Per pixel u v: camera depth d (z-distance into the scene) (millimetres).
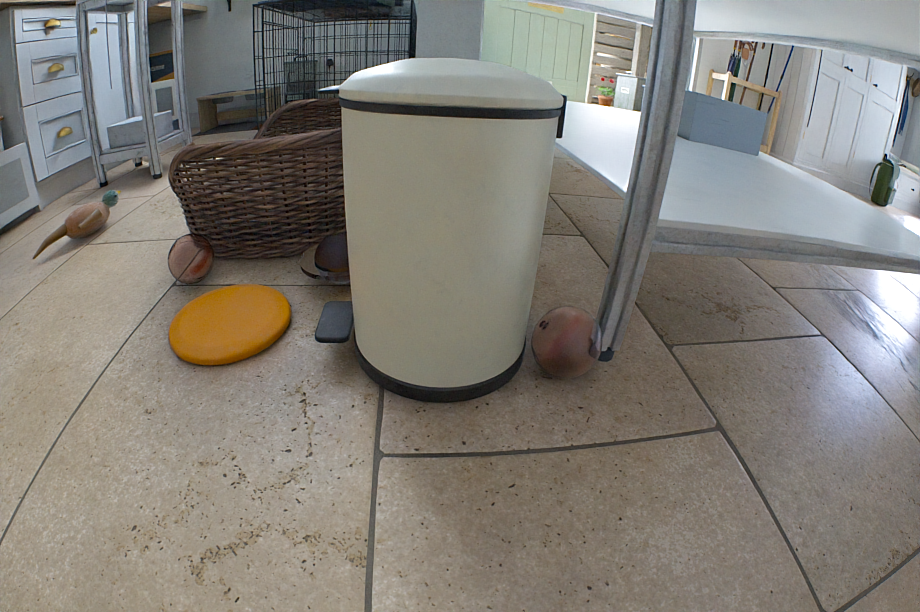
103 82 1365
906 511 308
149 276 736
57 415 401
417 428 479
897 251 545
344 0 1264
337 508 378
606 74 4794
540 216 451
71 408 418
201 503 354
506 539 361
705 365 597
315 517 365
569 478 424
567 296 756
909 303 858
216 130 2331
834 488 372
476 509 389
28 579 210
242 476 393
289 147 683
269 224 774
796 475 401
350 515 373
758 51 2485
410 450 450
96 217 897
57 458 346
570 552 347
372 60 2490
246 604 275
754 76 2604
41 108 1005
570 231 1029
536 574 328
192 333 560
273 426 459
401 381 508
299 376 537
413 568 330
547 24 2224
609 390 547
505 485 416
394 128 352
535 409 514
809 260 535
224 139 2045
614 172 666
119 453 381
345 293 723
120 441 395
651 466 435
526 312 522
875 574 253
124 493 338
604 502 396
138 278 727
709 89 2635
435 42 568
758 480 403
